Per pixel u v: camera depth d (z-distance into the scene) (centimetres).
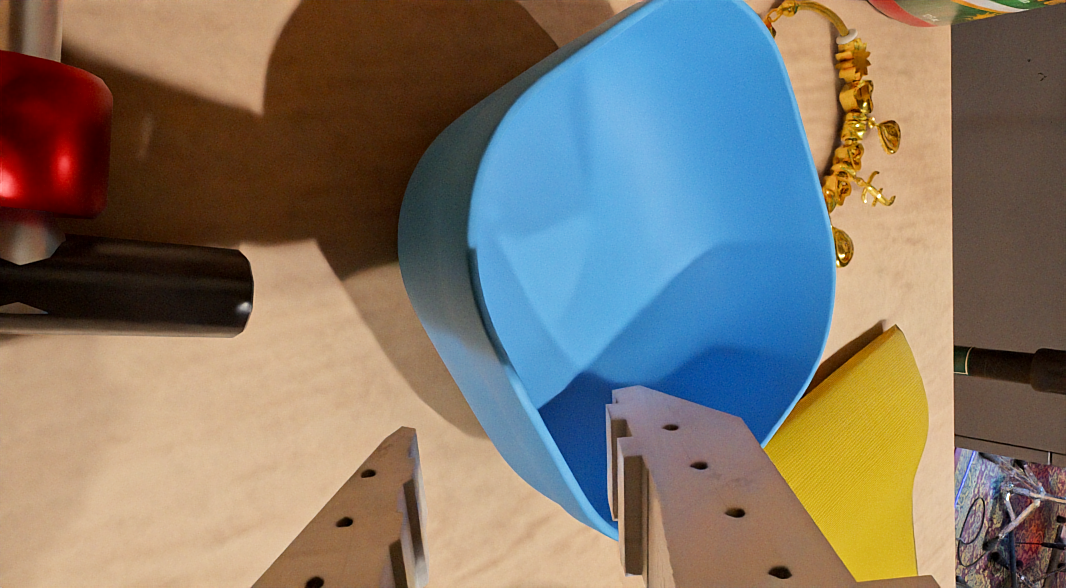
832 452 25.9
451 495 17.7
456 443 17.7
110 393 12.9
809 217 19.1
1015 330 97.2
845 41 26.4
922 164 32.3
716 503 8.2
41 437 12.3
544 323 18.5
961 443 105.7
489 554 18.6
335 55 15.1
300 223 14.9
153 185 13.1
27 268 10.5
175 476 13.7
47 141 10.2
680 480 8.7
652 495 8.8
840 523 26.1
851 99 26.9
